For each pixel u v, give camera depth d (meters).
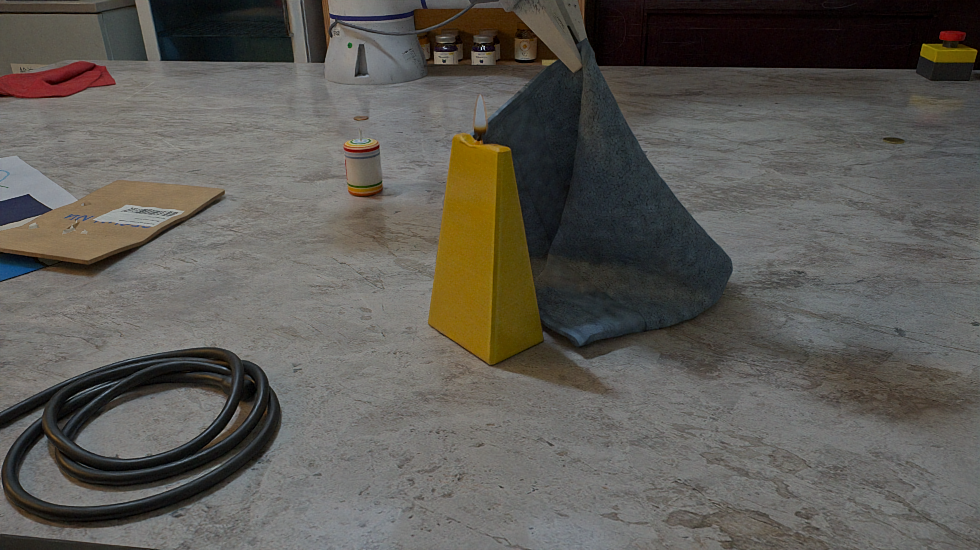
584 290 0.585
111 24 1.926
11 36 1.928
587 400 0.484
